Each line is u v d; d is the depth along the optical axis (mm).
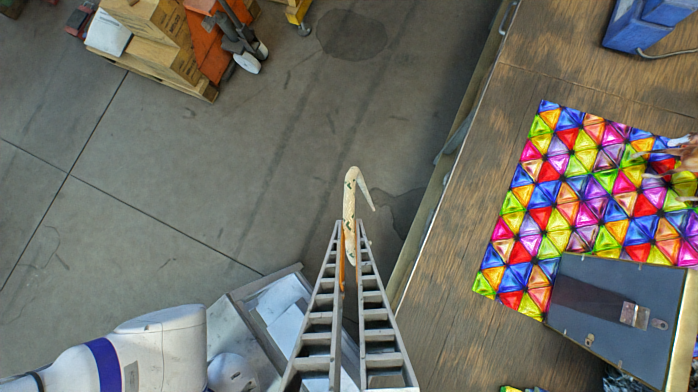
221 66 1567
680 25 543
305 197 1459
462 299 503
